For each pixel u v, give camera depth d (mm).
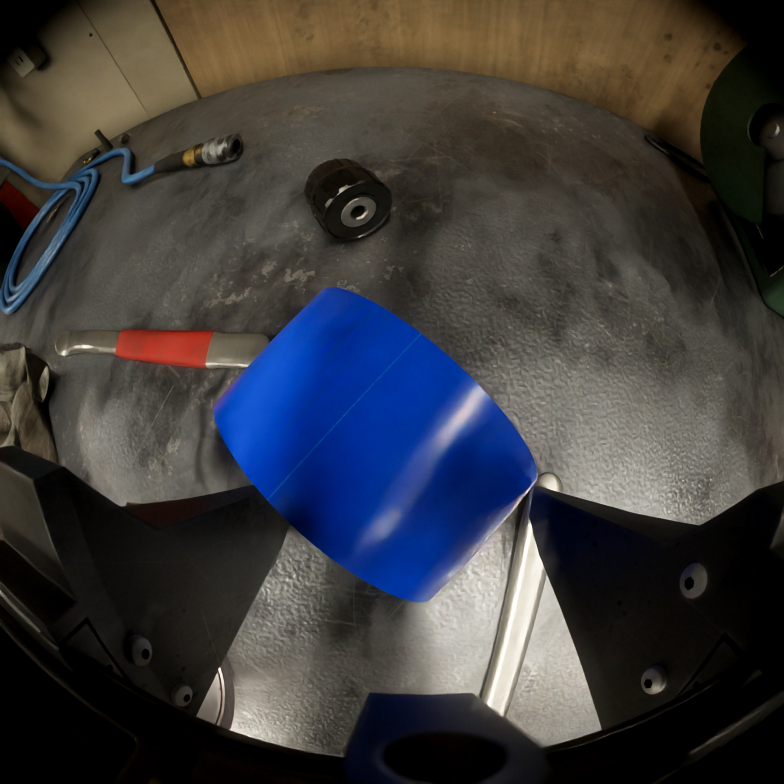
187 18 143
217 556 60
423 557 75
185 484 167
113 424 178
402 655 142
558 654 135
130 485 168
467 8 160
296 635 146
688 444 155
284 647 145
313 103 242
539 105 233
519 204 196
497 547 153
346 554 69
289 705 134
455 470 74
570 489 157
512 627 135
